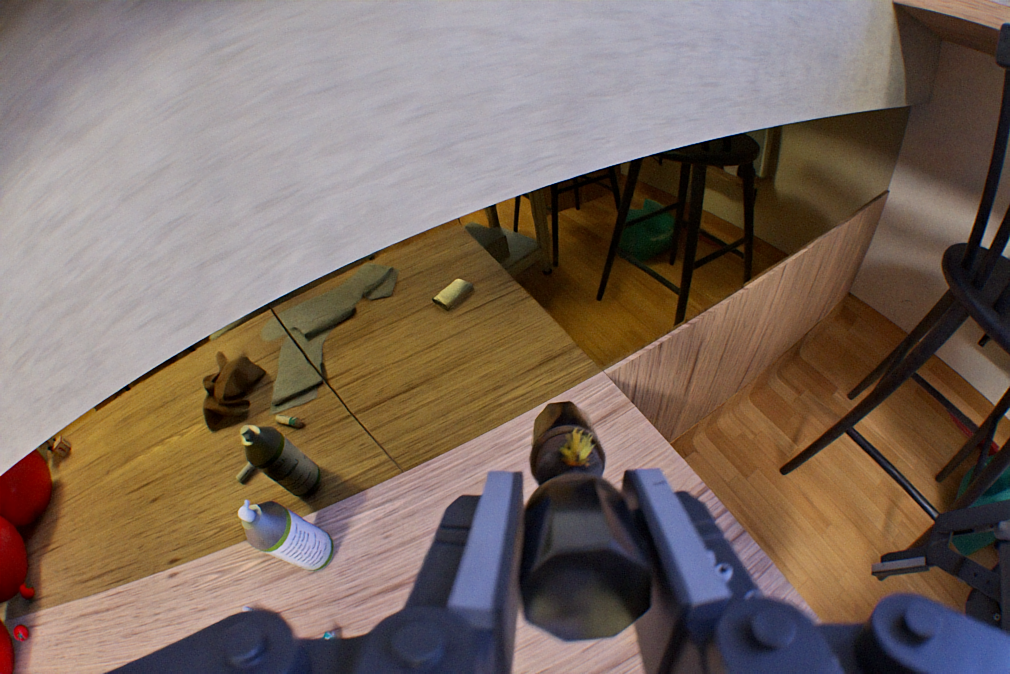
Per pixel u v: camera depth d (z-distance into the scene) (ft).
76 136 0.291
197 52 0.337
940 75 1.407
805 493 2.394
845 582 1.778
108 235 0.401
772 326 2.403
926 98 1.545
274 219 0.551
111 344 0.490
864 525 2.013
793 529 2.227
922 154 1.939
